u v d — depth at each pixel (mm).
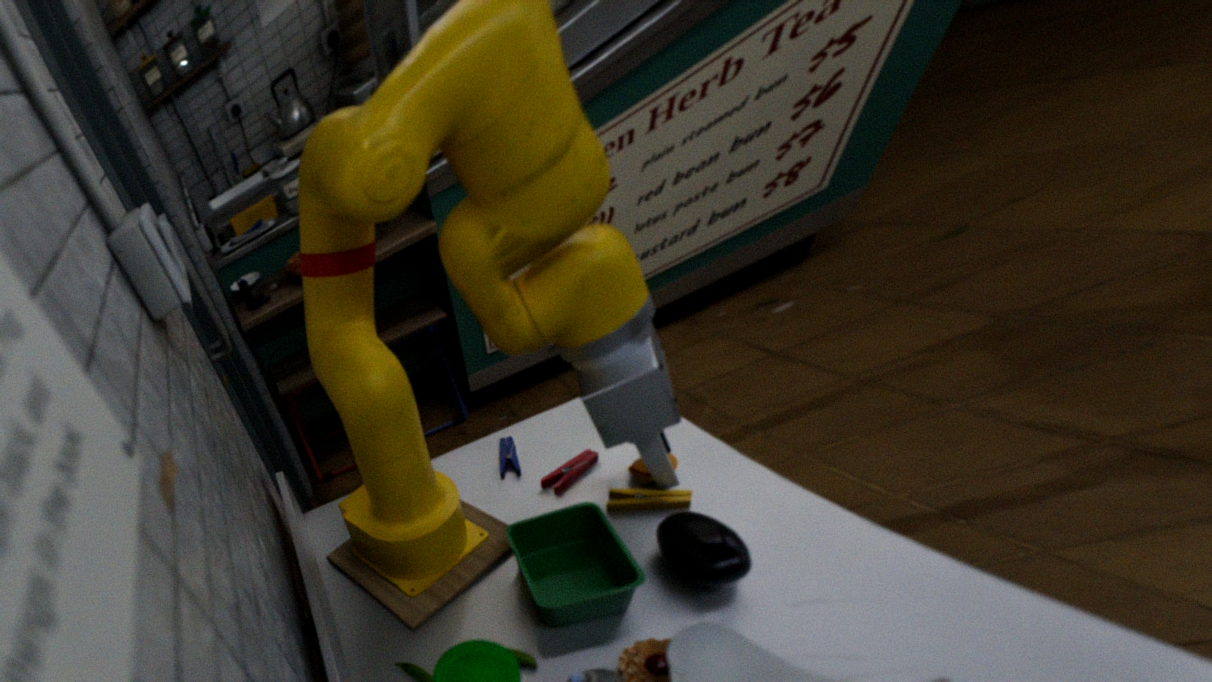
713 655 443
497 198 417
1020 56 1698
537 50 353
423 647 629
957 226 1457
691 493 539
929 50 1332
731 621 463
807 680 412
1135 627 912
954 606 405
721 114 1370
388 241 1617
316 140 456
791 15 1273
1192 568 929
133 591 243
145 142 1595
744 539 497
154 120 2624
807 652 425
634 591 499
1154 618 911
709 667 437
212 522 444
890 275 1458
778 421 1358
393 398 529
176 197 1861
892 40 1312
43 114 440
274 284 1830
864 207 1632
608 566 550
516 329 496
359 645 681
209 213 2604
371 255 556
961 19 1908
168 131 2655
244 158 2713
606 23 1282
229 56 2433
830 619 431
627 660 482
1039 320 1235
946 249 1431
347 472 2194
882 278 1463
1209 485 979
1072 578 969
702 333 1646
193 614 322
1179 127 1363
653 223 1521
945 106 1718
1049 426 1110
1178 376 1082
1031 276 1299
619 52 1280
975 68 1752
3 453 187
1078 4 1712
